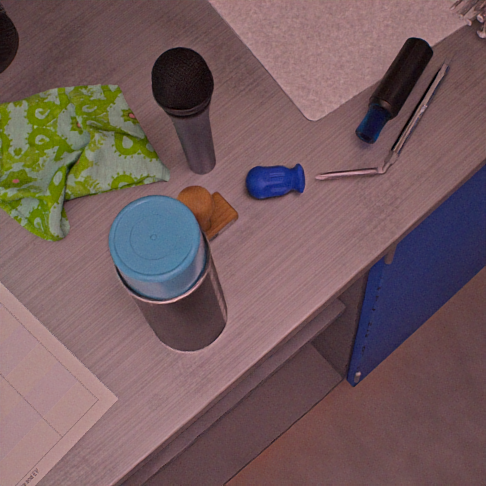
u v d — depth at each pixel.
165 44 0.900
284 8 0.900
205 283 0.668
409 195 0.831
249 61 0.887
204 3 0.913
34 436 0.783
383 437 1.714
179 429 0.781
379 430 1.719
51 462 0.775
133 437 0.779
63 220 0.845
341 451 1.711
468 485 1.671
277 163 0.850
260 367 1.230
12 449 0.781
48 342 0.810
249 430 1.630
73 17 0.919
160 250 0.621
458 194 0.987
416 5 0.892
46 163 0.858
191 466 1.617
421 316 1.574
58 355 0.806
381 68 0.871
